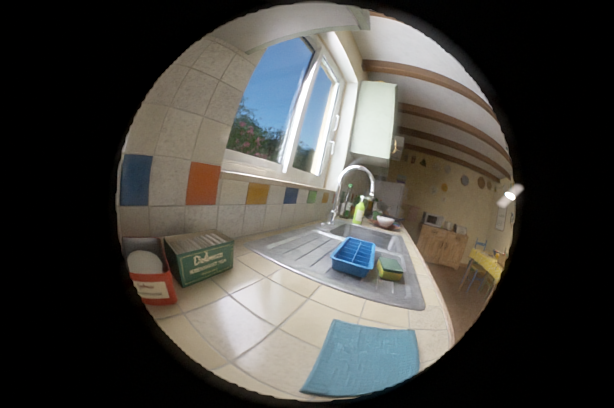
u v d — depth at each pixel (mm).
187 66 162
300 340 169
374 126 1206
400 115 2158
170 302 127
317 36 666
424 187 3440
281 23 169
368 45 936
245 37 205
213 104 283
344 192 1445
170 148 225
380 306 272
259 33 199
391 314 244
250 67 322
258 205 529
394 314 243
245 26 155
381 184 2718
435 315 218
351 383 84
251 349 130
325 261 471
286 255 456
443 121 1576
